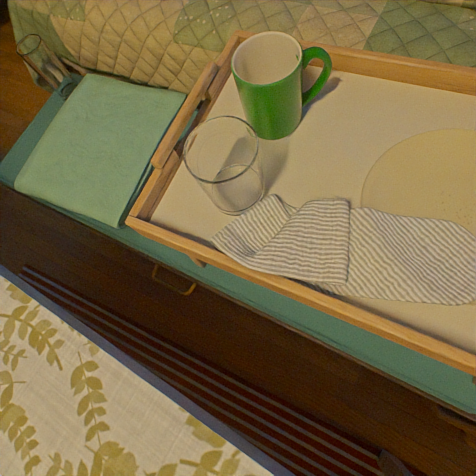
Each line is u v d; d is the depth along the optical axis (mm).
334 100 420
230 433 308
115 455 298
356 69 422
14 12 855
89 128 715
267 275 329
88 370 330
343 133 401
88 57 851
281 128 392
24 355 349
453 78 377
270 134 401
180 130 405
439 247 323
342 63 423
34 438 317
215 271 593
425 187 352
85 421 313
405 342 298
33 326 358
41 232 1285
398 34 532
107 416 311
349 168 383
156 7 678
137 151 668
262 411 916
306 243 337
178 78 766
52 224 1288
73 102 756
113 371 325
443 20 531
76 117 736
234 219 388
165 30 670
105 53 805
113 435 304
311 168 392
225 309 1041
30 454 312
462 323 306
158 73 789
